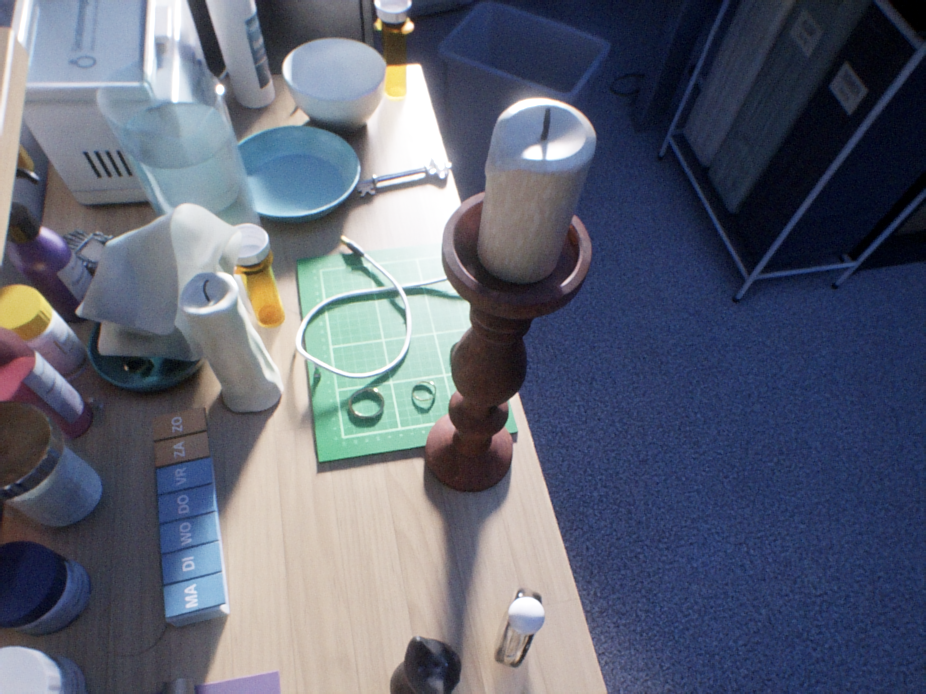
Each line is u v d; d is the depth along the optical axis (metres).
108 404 0.475
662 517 1.275
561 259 0.256
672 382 1.435
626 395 1.412
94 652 0.391
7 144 0.368
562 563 0.431
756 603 1.198
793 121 1.332
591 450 1.341
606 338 1.487
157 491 0.418
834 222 1.381
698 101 1.610
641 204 1.714
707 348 1.486
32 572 0.364
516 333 0.291
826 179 1.220
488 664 0.398
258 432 0.469
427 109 0.662
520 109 0.203
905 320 1.552
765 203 1.416
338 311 0.523
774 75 1.339
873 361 1.488
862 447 1.374
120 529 0.429
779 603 1.200
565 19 2.125
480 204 0.258
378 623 0.407
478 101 1.337
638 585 1.205
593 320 1.511
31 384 0.397
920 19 1.172
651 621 1.174
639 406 1.399
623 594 1.196
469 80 1.306
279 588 0.415
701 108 1.597
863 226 1.419
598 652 1.143
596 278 1.576
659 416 1.389
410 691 0.341
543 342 1.472
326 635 0.402
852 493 1.319
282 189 0.588
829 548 1.258
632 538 1.250
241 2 0.564
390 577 0.422
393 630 0.405
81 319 0.507
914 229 1.560
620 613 1.178
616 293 1.556
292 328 0.517
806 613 1.193
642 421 1.381
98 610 0.403
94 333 0.483
